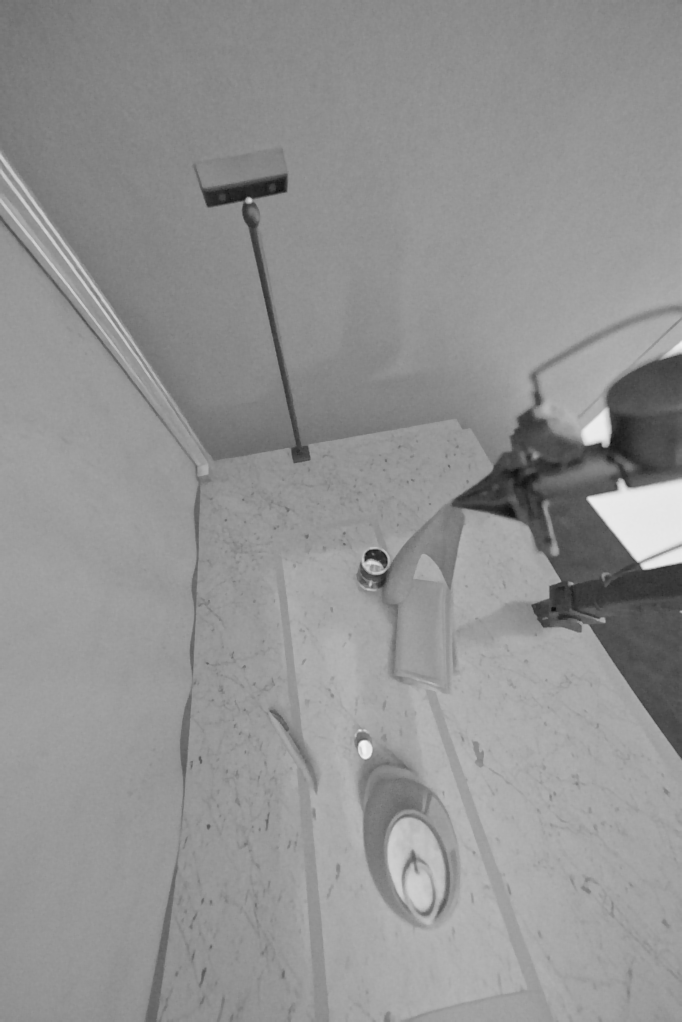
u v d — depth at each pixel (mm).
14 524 362
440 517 432
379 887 440
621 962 502
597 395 1550
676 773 586
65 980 376
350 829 556
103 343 593
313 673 671
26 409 407
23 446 393
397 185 740
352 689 653
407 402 1337
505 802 565
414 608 689
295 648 697
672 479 274
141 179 669
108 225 715
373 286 905
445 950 503
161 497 705
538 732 608
